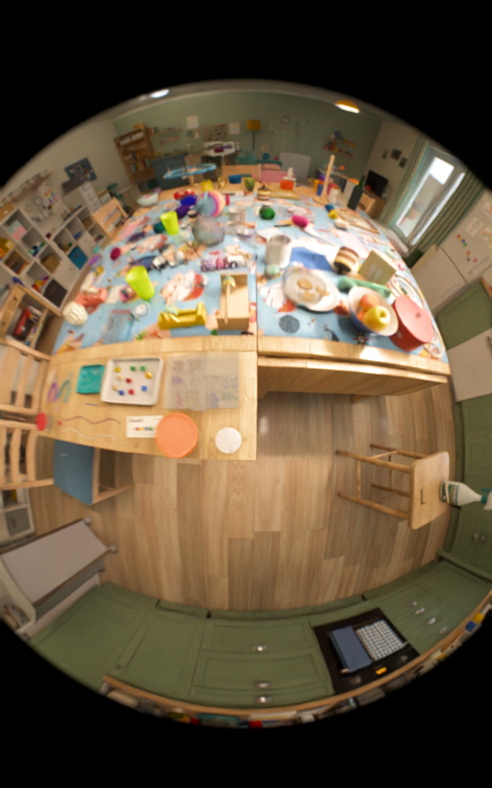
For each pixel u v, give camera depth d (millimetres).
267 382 648
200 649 454
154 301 503
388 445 1124
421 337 381
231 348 464
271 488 1088
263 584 932
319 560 965
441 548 865
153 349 468
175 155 1374
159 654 347
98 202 1211
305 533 1016
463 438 999
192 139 1153
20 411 500
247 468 1115
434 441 1114
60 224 954
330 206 616
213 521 1043
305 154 1496
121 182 1568
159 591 898
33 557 366
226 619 771
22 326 1002
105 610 544
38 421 386
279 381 631
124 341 475
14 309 762
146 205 674
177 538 1012
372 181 1354
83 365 465
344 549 974
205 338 471
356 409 1183
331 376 548
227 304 432
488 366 679
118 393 422
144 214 683
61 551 570
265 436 1155
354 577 907
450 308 1003
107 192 1256
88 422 427
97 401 440
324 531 1014
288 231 587
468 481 822
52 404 440
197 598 897
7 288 594
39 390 635
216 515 1052
